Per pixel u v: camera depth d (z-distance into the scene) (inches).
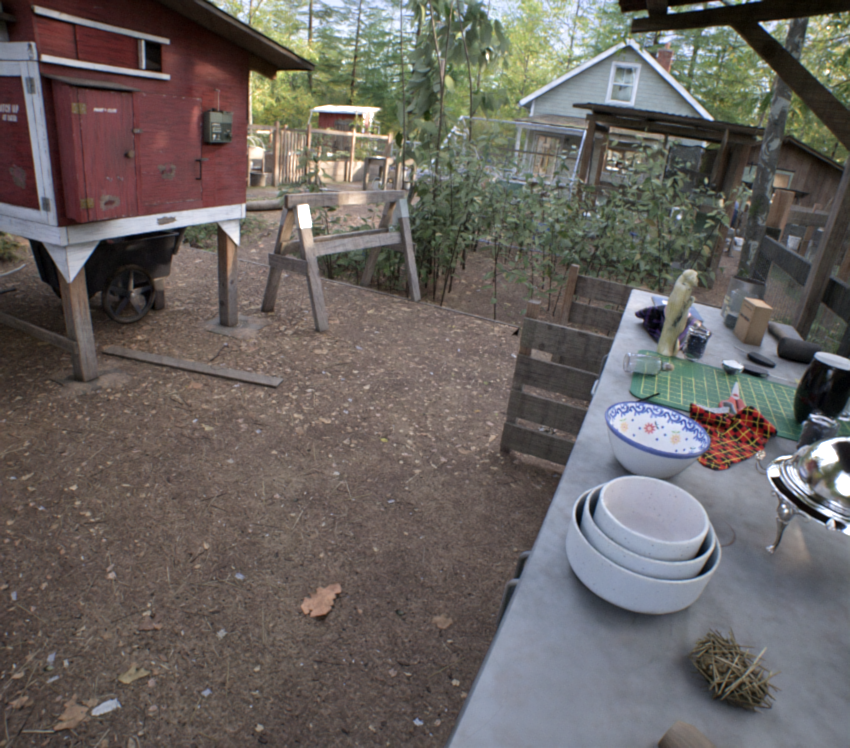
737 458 30.36
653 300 65.21
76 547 59.58
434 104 204.03
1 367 98.84
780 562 22.10
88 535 61.73
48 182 79.09
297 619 55.36
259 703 45.64
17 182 83.86
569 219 247.63
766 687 15.36
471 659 53.13
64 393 92.54
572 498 25.51
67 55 75.53
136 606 53.40
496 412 105.94
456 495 79.79
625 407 30.54
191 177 106.10
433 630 56.23
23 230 87.53
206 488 73.94
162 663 47.76
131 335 121.50
